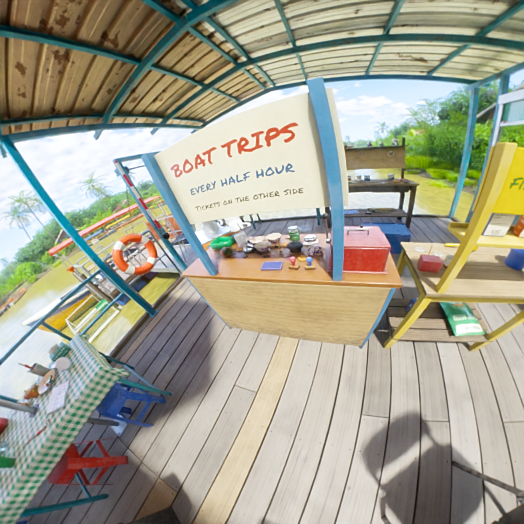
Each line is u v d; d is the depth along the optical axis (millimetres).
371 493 338
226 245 1210
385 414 675
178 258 2435
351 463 507
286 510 356
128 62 550
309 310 923
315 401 889
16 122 452
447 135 5016
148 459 654
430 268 615
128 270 1723
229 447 724
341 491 389
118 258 1612
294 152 412
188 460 659
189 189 625
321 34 588
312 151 393
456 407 518
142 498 413
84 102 739
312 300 846
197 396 1082
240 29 530
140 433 830
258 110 337
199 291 1195
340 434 665
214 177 554
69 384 595
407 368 851
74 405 490
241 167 498
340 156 377
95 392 605
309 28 524
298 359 1190
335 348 1175
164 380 1245
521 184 181
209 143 453
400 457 442
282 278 807
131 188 1593
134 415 965
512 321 450
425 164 7447
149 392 1153
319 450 617
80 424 472
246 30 547
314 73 1309
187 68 906
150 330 1833
